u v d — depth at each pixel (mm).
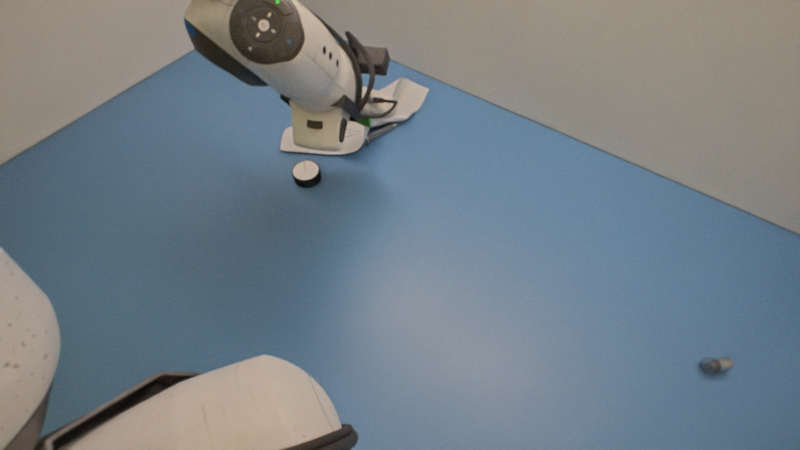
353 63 521
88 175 782
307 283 664
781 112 619
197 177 783
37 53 760
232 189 768
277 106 897
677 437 547
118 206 743
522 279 673
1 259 149
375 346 609
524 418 557
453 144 840
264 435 197
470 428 550
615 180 793
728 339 622
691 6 593
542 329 626
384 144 838
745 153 687
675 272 684
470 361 598
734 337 623
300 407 214
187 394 212
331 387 576
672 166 775
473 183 784
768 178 693
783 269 689
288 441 199
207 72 959
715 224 738
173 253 691
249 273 672
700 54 627
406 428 549
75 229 715
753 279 678
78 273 668
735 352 611
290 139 821
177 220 728
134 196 756
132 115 875
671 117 715
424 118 882
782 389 582
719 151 708
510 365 596
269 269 677
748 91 625
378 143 839
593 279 674
